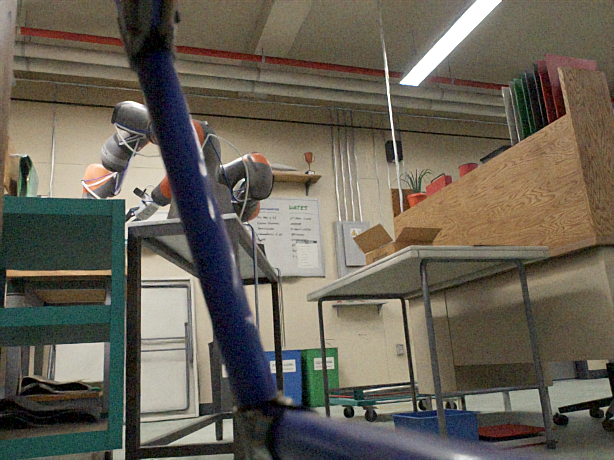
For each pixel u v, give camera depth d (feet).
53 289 7.576
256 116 17.922
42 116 15.757
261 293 16.447
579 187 6.631
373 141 19.062
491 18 15.843
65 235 5.463
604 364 19.766
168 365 14.611
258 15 14.994
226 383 14.261
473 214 8.655
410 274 7.881
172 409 14.088
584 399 12.066
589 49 17.850
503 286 8.141
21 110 15.615
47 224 5.046
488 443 6.581
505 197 7.927
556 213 6.981
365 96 17.476
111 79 16.692
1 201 1.232
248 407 1.069
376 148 19.071
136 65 1.210
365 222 17.839
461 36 14.222
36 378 7.507
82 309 4.633
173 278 15.591
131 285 5.826
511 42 17.139
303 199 17.613
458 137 20.335
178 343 14.936
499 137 20.961
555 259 7.160
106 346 7.575
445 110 18.561
